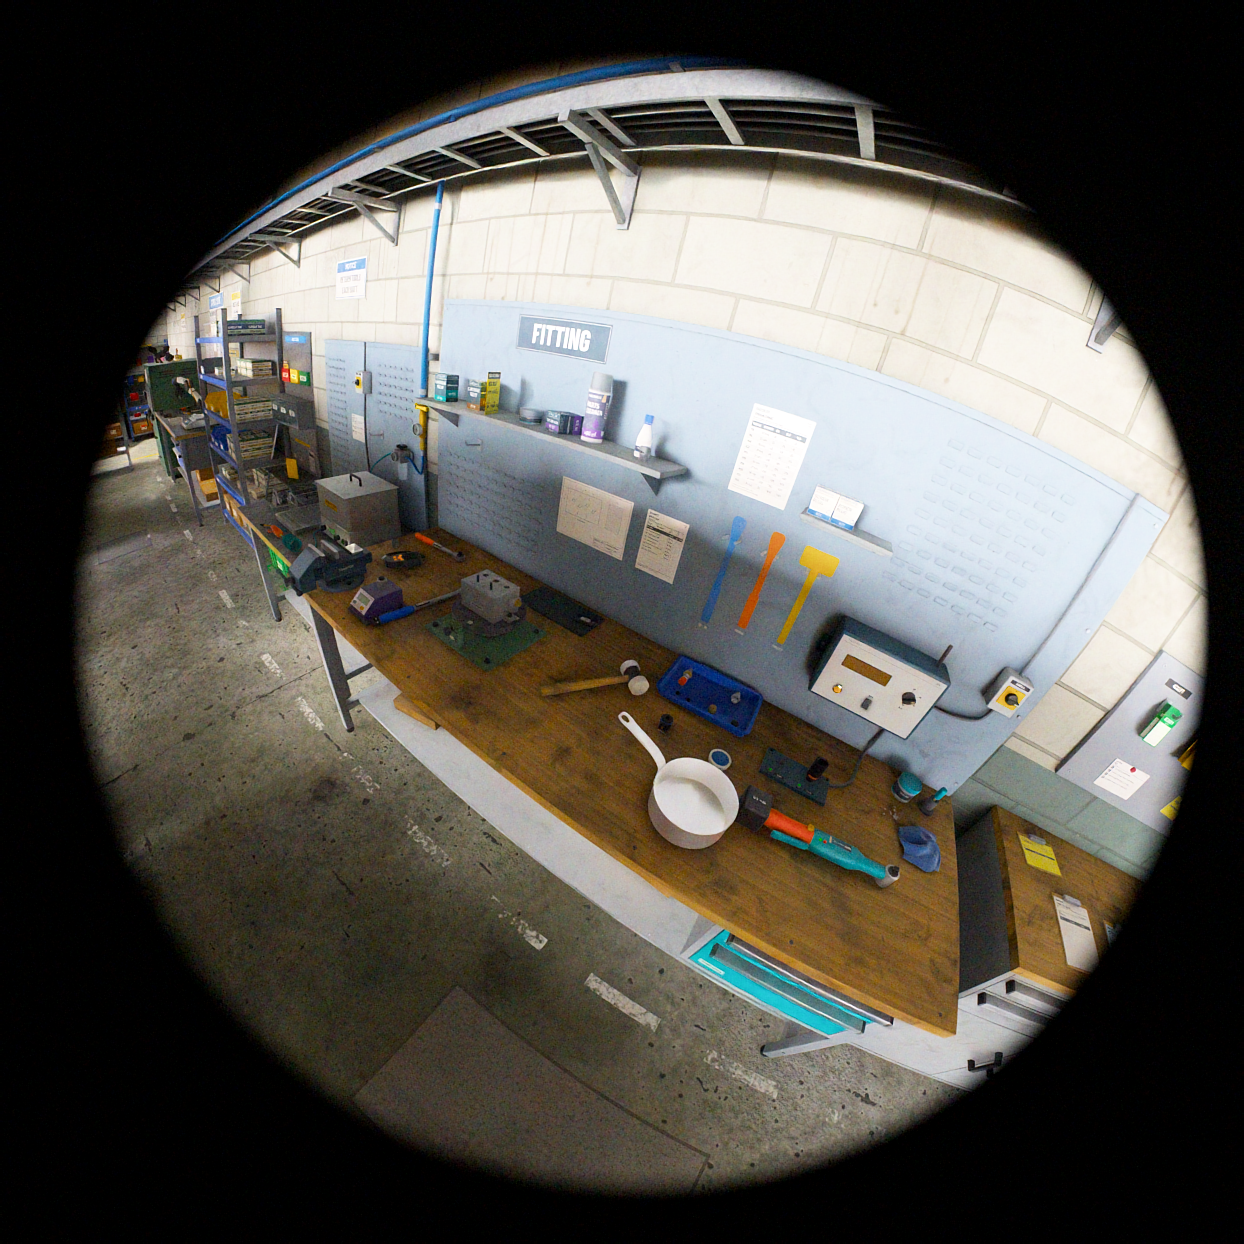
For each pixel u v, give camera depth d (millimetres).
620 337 1083
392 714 1770
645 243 945
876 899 802
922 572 939
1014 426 718
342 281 1589
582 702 1149
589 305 1101
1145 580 652
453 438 1584
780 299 862
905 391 798
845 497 903
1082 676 807
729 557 1199
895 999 612
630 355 1092
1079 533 703
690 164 791
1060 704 861
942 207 592
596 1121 855
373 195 1157
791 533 1078
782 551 1111
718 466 1106
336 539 1667
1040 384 651
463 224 1165
